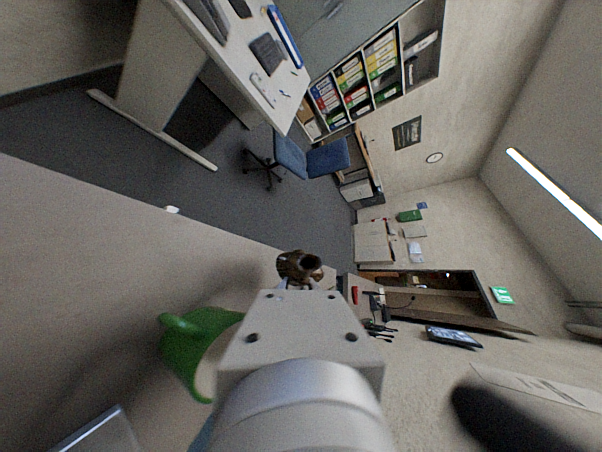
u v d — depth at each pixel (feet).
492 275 8.532
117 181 2.471
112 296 0.484
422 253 10.897
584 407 1.858
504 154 8.779
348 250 11.758
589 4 4.405
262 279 0.982
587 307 6.060
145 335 0.525
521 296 7.628
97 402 0.427
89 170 2.260
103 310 0.465
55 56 1.827
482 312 11.588
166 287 0.594
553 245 7.195
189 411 0.578
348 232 12.732
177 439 0.538
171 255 0.626
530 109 6.743
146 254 0.567
